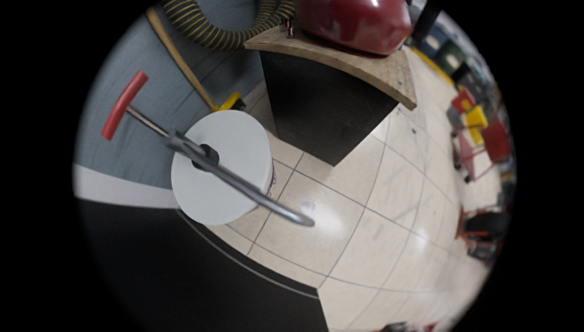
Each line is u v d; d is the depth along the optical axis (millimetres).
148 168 302
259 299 301
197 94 380
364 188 634
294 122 460
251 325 176
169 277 169
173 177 277
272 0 199
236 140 297
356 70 161
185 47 195
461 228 531
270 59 230
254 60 529
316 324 246
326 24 115
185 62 240
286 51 180
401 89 149
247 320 189
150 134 265
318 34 145
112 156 132
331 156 563
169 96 269
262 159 287
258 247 572
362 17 78
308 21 127
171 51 151
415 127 732
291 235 587
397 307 434
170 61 187
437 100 862
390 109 207
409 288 470
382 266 535
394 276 511
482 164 699
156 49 111
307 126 444
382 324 398
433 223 573
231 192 271
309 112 367
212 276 293
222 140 298
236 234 583
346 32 117
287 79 277
